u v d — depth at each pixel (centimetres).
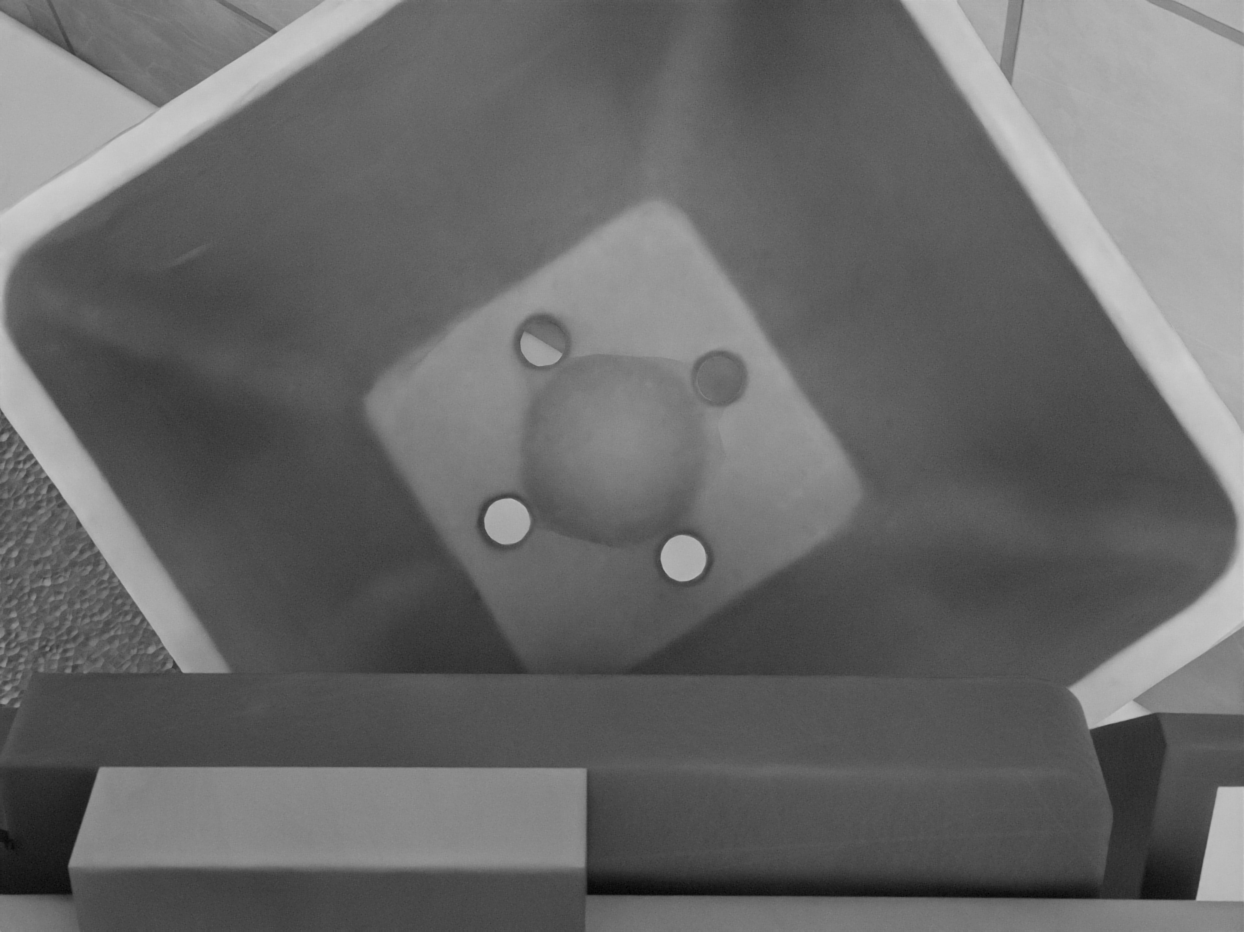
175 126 18.1
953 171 19.8
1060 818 10.1
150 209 19.2
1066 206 18.2
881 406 25.5
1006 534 24.1
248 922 9.5
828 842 10.1
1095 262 18.2
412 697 10.3
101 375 20.3
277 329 24.6
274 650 19.9
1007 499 24.1
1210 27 32.0
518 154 24.4
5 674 44.2
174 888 9.4
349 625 23.3
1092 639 19.1
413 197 23.7
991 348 22.0
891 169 21.5
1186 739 10.8
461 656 25.5
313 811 9.6
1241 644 45.5
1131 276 18.2
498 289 26.5
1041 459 22.8
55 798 10.0
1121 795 11.8
